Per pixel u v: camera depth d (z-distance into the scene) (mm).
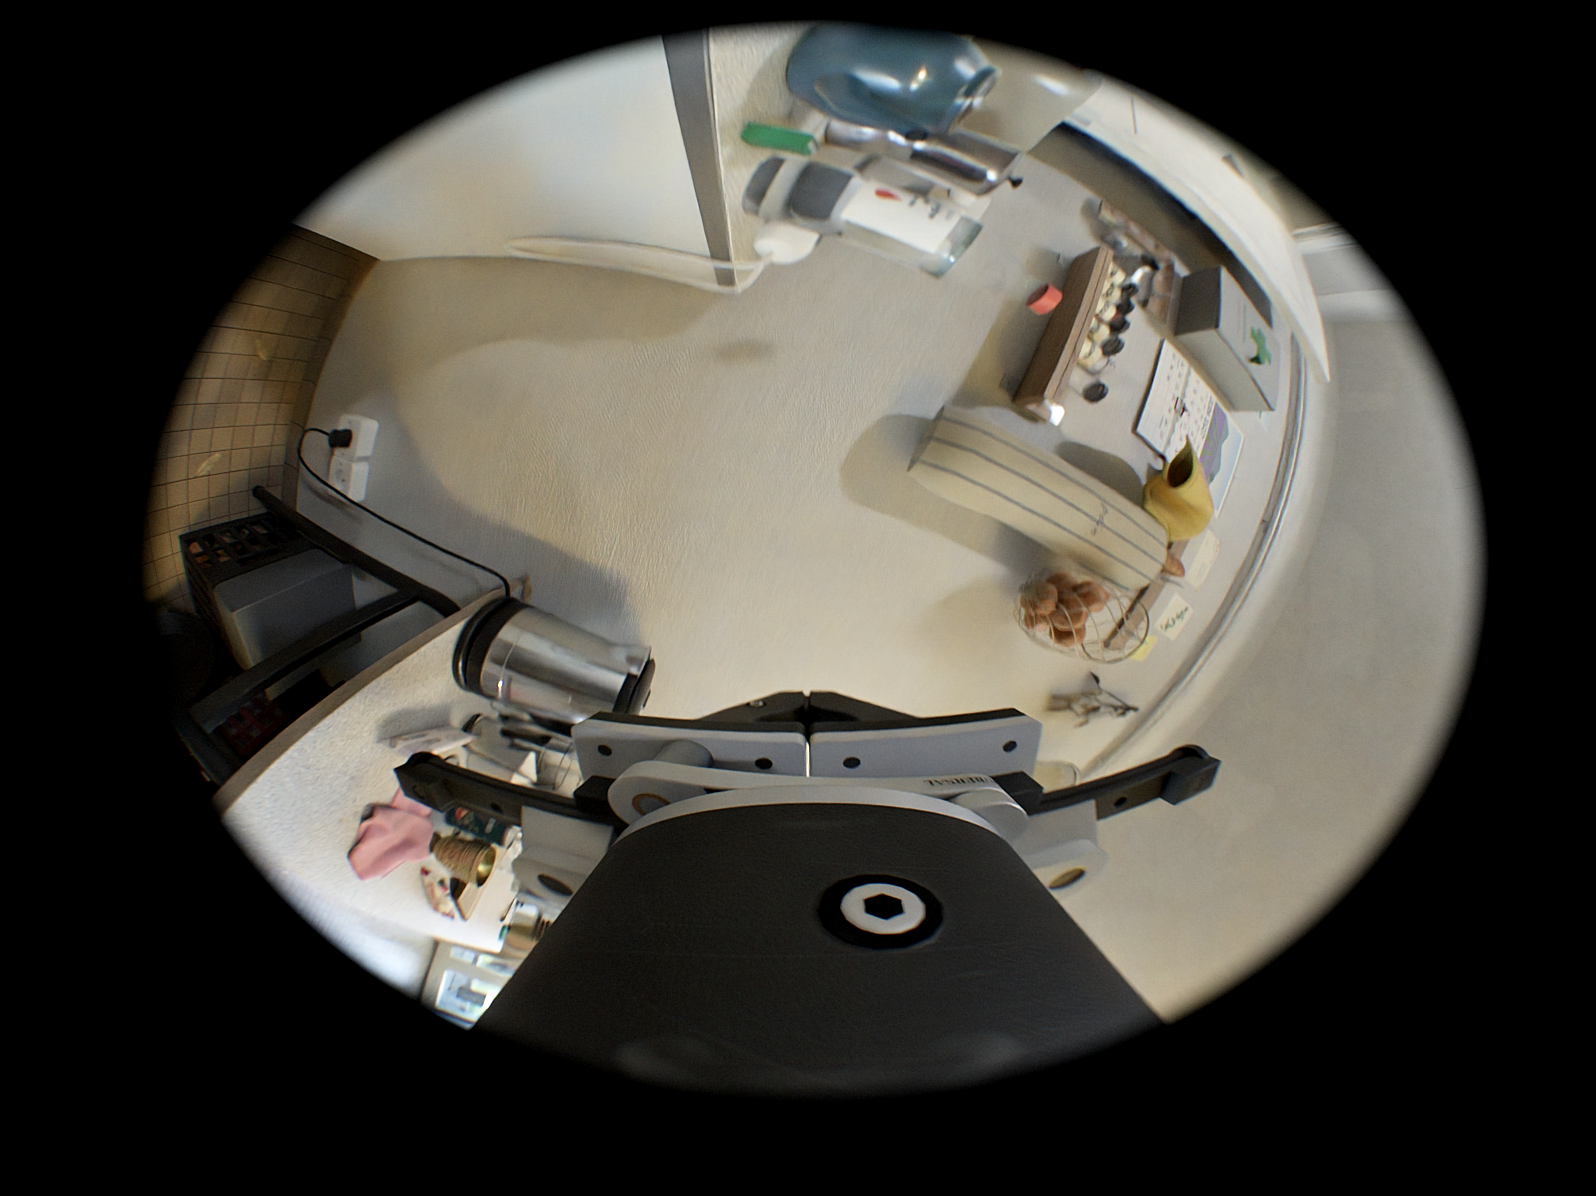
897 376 413
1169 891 400
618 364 367
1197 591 625
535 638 346
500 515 410
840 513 468
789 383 403
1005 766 57
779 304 363
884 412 428
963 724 61
